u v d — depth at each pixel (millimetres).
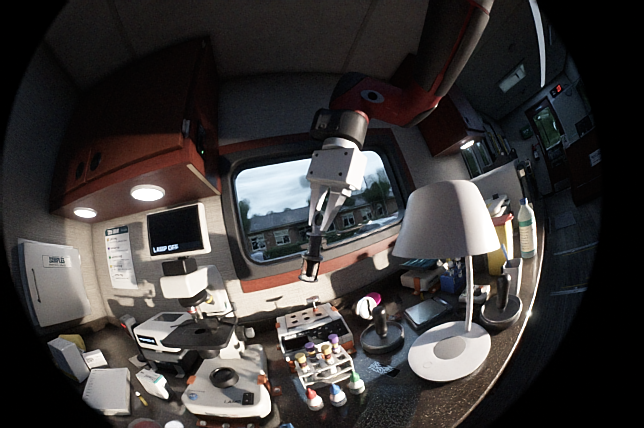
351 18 560
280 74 877
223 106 753
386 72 987
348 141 279
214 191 578
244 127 736
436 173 884
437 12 89
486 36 386
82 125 262
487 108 1519
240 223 653
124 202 398
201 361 288
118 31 202
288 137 751
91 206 306
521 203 235
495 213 356
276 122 771
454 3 57
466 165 1002
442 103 718
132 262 469
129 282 435
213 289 323
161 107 342
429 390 90
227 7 397
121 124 305
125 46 297
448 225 160
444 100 696
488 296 215
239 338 312
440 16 90
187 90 371
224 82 801
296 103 826
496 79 828
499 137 1677
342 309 570
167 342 162
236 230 604
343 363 244
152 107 338
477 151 1217
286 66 844
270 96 814
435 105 235
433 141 876
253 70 812
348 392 165
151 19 269
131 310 394
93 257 396
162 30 355
